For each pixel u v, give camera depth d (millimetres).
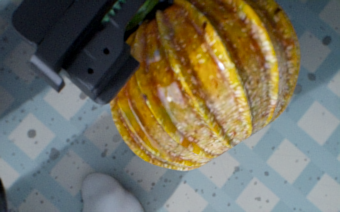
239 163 439
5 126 430
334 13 464
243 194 435
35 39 286
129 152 434
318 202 438
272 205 435
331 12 464
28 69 438
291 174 440
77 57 281
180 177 433
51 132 432
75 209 424
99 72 282
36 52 273
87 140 433
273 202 436
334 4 465
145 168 433
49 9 295
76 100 437
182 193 431
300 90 452
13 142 428
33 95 435
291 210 436
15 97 434
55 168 427
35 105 434
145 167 433
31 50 441
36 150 429
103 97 295
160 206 429
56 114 434
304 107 450
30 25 293
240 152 440
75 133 433
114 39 284
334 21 463
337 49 460
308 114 449
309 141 446
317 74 455
